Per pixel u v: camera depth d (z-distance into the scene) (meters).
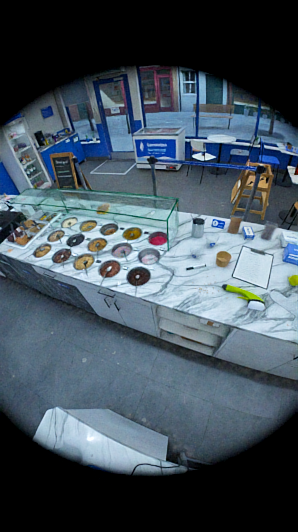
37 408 1.489
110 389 1.570
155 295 1.101
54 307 2.189
